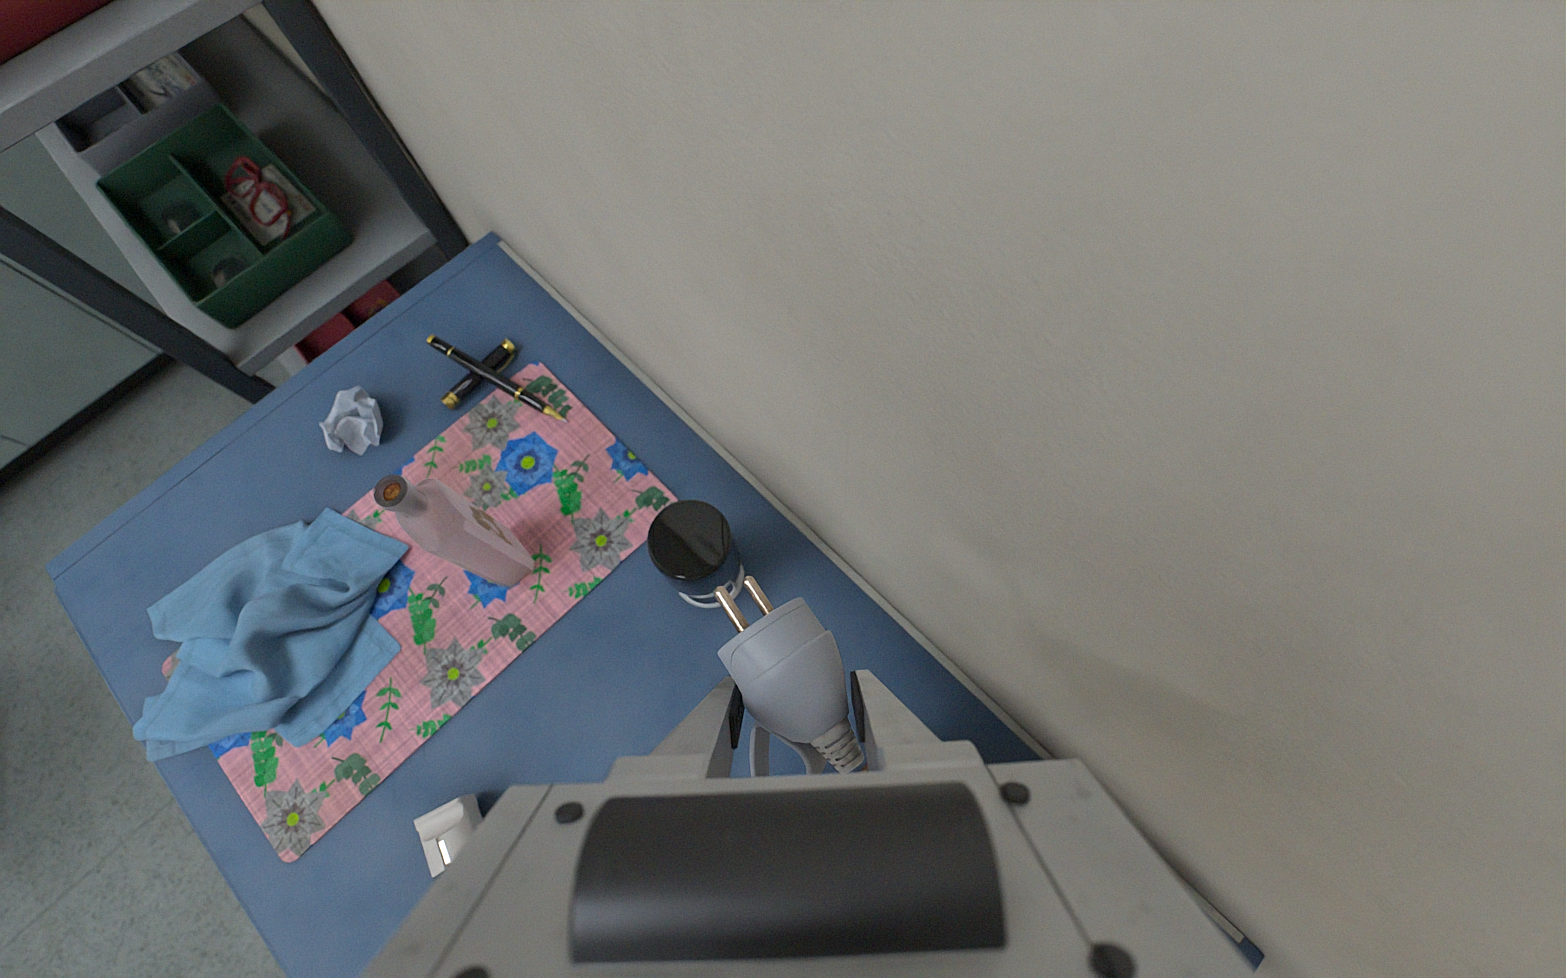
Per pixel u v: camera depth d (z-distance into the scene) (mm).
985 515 249
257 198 655
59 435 1459
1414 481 110
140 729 413
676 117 207
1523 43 65
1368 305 96
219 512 479
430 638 447
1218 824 294
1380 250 90
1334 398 111
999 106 120
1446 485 106
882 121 144
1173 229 111
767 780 138
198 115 665
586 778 420
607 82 224
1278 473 131
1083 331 145
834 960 89
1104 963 83
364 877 398
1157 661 228
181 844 1193
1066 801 123
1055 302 145
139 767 1238
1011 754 427
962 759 147
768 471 451
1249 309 111
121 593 457
